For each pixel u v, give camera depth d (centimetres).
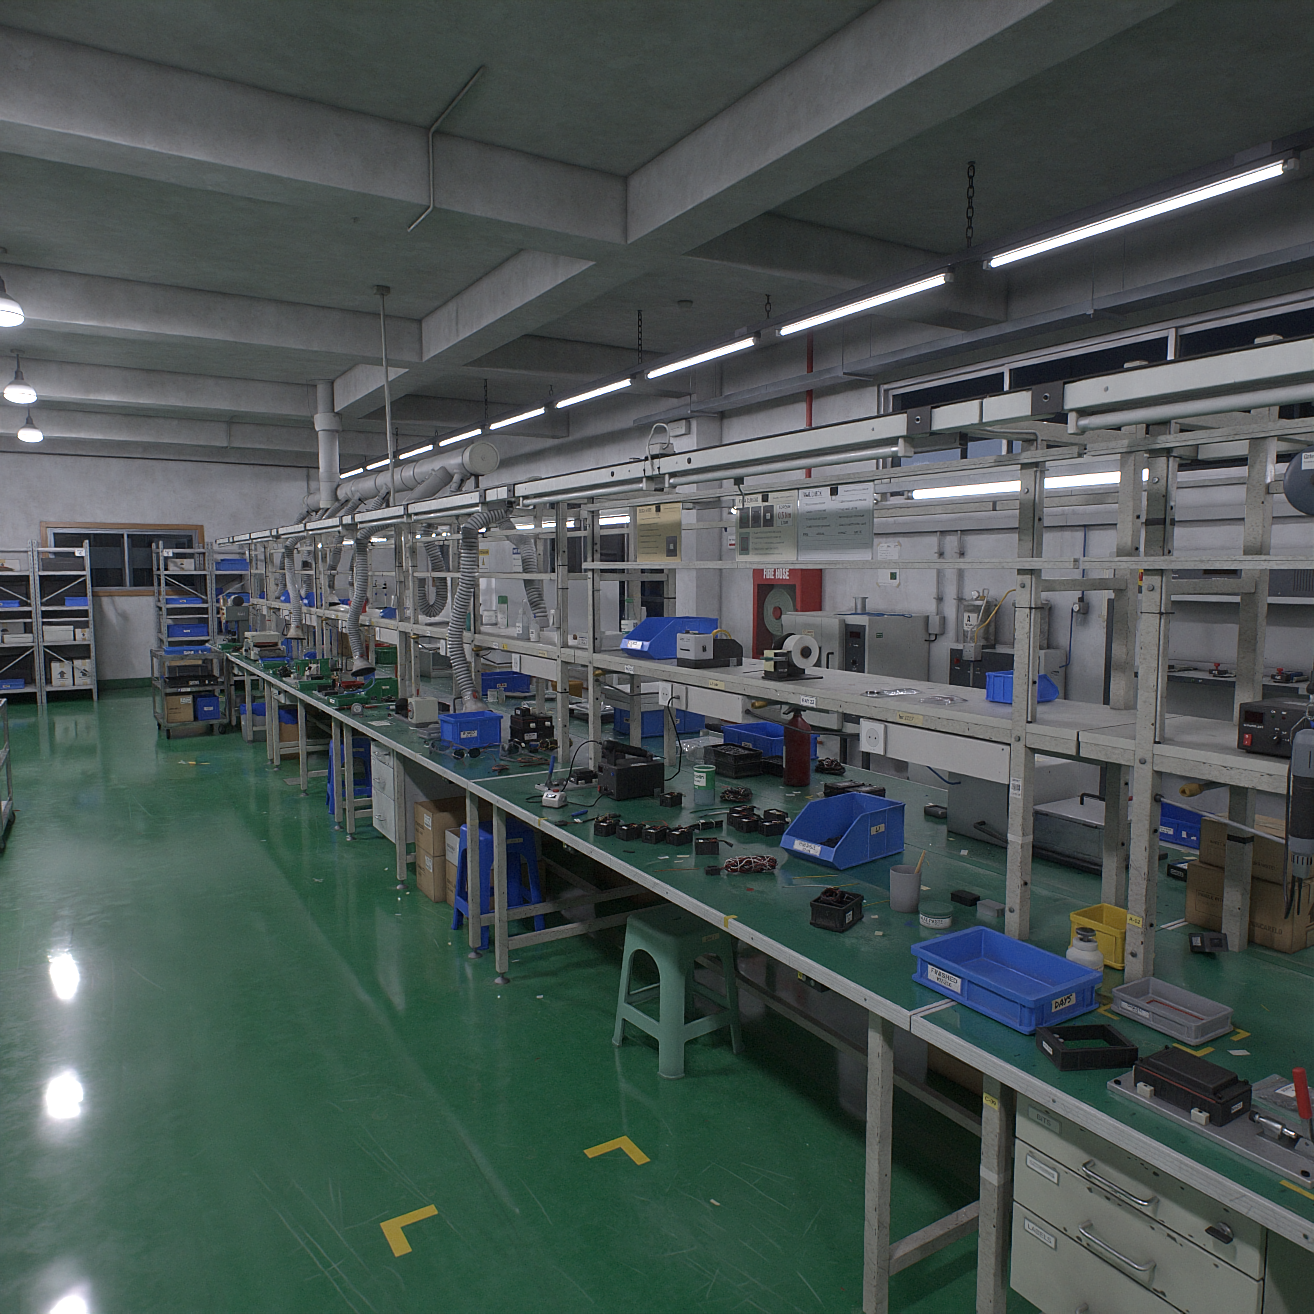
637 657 376.1
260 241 528.9
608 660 383.6
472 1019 354.7
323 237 522.6
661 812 339.0
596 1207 250.4
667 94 365.0
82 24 317.6
